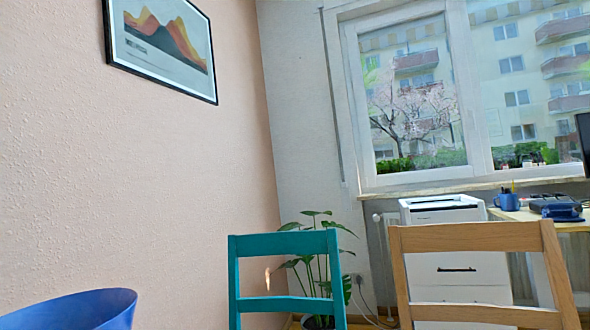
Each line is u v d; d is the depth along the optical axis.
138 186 0.920
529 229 0.663
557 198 1.456
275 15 2.196
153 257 0.939
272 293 1.810
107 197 0.810
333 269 0.814
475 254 1.304
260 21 2.235
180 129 1.160
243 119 1.747
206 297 1.174
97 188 0.785
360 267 1.939
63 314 0.541
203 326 1.131
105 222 0.794
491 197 1.822
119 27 0.917
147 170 0.965
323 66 2.064
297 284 2.075
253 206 1.716
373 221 2.045
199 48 1.355
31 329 0.507
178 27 1.219
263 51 2.219
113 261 0.802
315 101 2.075
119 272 0.815
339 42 2.033
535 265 1.329
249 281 1.542
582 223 1.100
